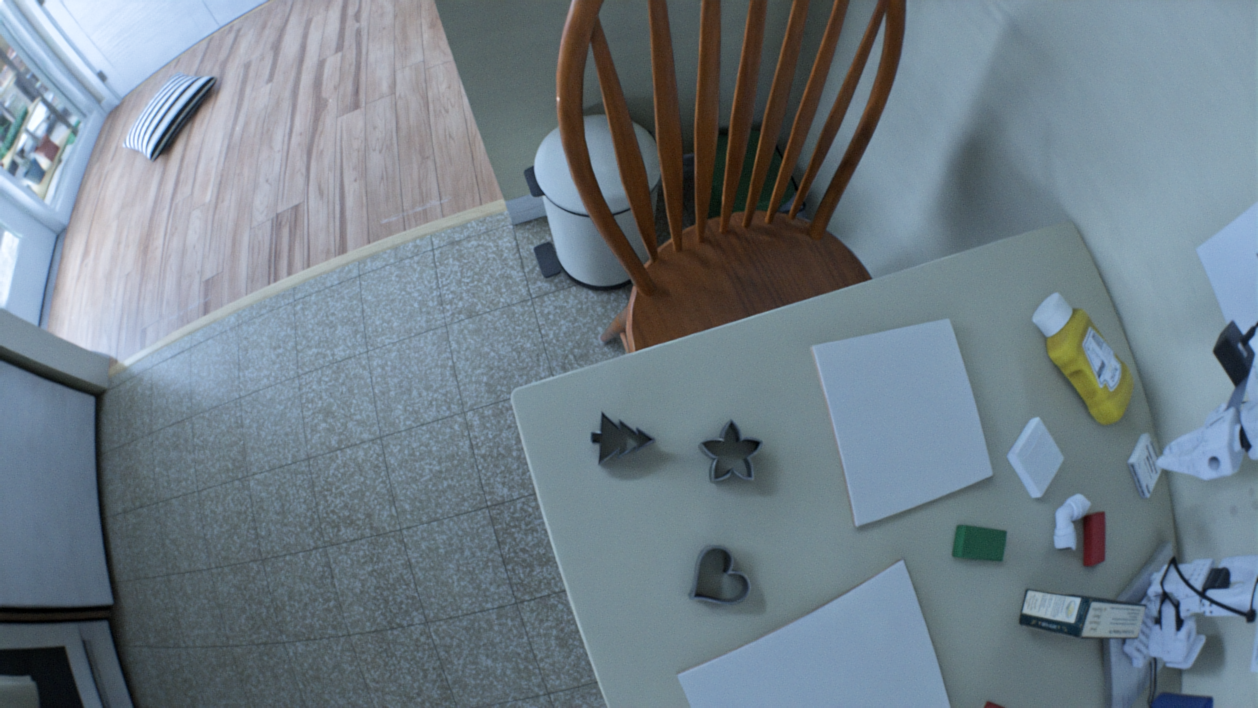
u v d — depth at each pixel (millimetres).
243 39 1623
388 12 1593
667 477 360
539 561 1026
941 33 553
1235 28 117
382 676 924
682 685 307
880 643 313
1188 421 321
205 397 1111
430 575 1007
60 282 1234
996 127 535
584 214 887
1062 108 410
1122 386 332
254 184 1332
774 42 911
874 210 908
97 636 736
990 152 565
